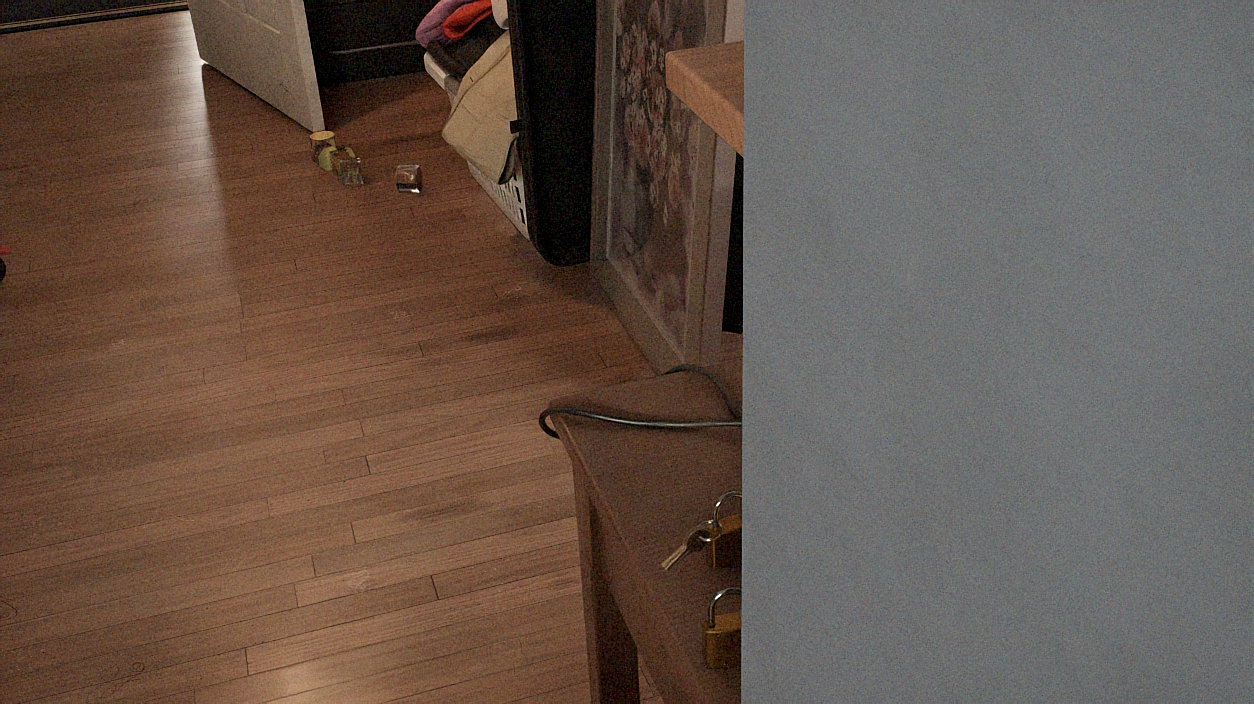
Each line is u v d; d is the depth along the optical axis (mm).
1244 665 259
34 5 4656
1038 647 335
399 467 2152
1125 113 261
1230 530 255
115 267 2834
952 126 325
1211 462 257
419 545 1976
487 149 2603
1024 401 318
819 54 390
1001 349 324
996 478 339
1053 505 315
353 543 1987
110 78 3941
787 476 487
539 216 2654
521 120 2489
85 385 2417
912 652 411
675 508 867
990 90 305
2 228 3035
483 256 2805
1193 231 248
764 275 469
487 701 1696
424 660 1765
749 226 474
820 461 453
